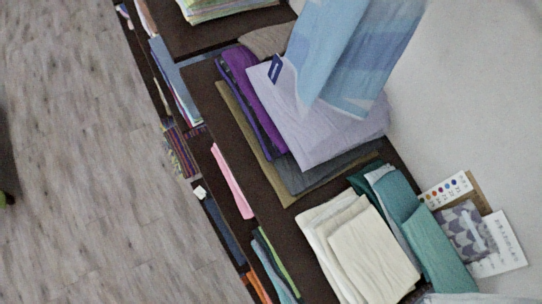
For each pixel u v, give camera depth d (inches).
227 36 29.56
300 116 23.65
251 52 26.26
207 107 26.20
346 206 23.65
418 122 24.88
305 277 22.27
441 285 21.12
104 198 66.46
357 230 21.51
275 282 35.06
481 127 19.45
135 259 62.83
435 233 22.84
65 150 68.61
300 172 24.49
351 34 12.21
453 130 21.88
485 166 20.21
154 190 69.55
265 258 35.72
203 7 28.48
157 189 69.78
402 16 11.41
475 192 21.67
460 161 22.28
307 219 23.36
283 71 24.77
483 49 16.99
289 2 33.53
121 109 75.54
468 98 19.59
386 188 23.17
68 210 63.53
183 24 29.28
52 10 84.02
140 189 68.99
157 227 66.51
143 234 65.29
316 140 22.88
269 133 23.54
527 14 13.28
